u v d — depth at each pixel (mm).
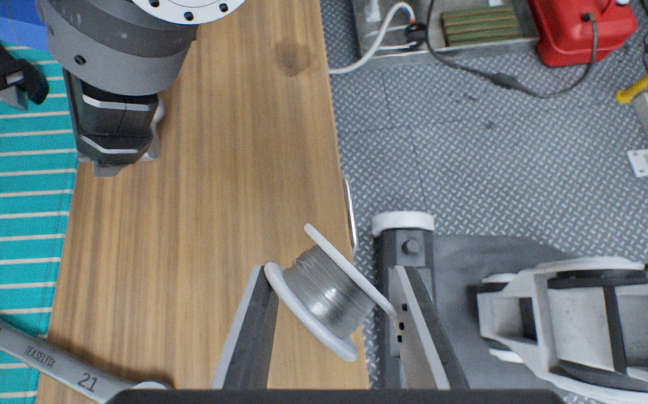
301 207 333
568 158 1252
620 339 402
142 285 316
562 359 503
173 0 162
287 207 334
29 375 293
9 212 337
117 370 295
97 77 220
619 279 460
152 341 301
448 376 84
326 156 348
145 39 199
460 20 1403
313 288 117
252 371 88
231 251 323
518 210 1201
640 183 1216
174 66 239
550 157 1256
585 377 470
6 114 370
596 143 1266
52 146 357
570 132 1282
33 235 329
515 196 1216
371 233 1193
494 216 1197
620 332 403
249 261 320
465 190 1228
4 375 293
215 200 338
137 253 325
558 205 1202
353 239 444
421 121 1314
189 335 302
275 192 339
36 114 369
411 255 956
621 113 1299
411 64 1388
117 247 327
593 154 1254
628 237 1162
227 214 334
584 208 1196
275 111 366
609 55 1376
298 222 329
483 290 839
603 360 434
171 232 330
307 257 125
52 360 287
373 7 1414
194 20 178
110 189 345
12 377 293
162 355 298
